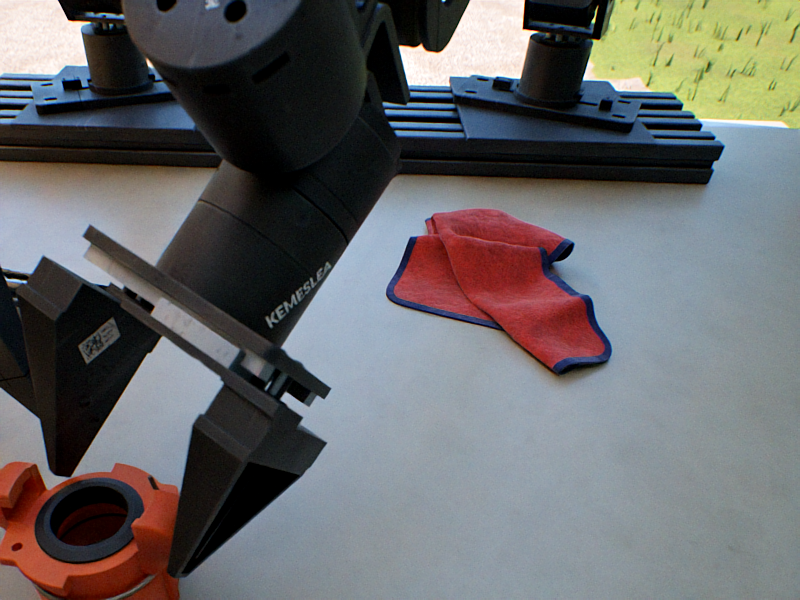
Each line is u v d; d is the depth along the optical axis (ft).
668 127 2.363
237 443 0.769
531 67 2.263
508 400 1.504
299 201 0.823
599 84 2.574
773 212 2.165
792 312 1.763
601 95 2.390
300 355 1.612
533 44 2.227
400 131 2.269
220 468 0.794
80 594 0.996
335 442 1.405
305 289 0.880
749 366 1.600
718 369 1.590
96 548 0.978
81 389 0.991
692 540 1.235
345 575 1.174
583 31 2.157
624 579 1.174
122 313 0.971
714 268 1.915
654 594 1.153
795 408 1.495
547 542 1.228
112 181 2.275
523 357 1.615
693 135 2.272
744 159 2.461
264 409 0.759
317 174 0.821
